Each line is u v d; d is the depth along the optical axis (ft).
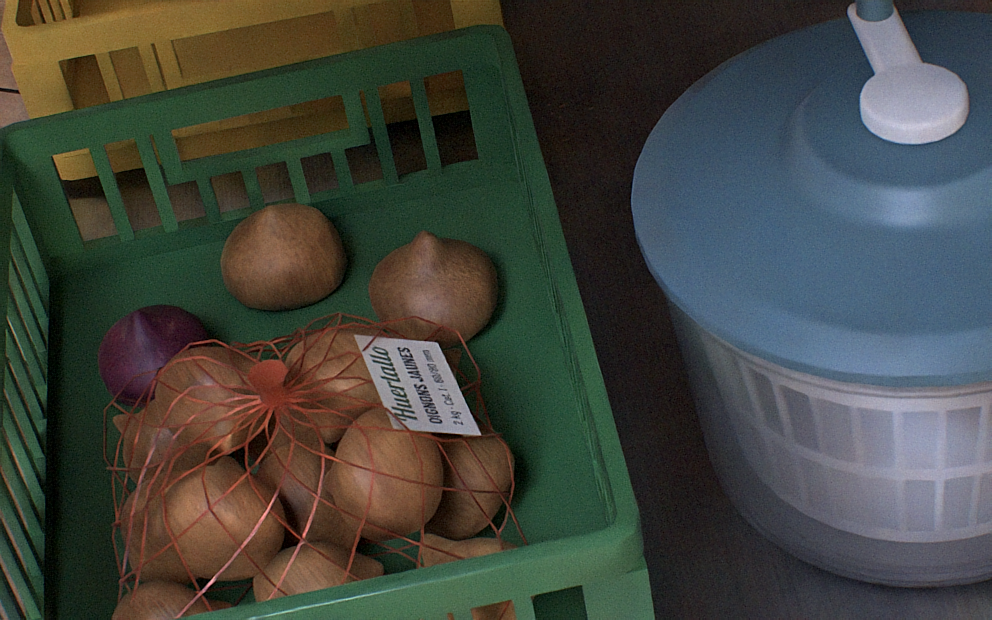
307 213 3.879
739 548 3.383
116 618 3.175
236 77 3.880
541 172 3.539
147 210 4.272
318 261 3.836
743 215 3.048
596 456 3.318
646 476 3.530
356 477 3.107
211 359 3.297
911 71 3.065
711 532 3.417
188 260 4.071
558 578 2.942
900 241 2.939
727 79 3.314
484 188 4.098
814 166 3.029
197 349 3.335
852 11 3.205
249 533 3.136
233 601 3.408
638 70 4.373
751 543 3.387
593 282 3.908
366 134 3.982
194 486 3.129
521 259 3.926
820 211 3.007
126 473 3.663
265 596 3.176
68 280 4.081
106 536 3.558
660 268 3.058
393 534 3.122
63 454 3.722
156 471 3.472
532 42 4.503
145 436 3.464
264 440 3.468
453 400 3.265
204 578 3.455
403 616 2.948
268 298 3.841
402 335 3.429
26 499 3.461
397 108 4.297
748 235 3.019
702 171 3.144
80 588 3.478
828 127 3.067
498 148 4.049
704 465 3.528
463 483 3.194
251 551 3.153
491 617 3.149
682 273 3.026
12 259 3.737
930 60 3.150
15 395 3.556
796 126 3.104
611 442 3.054
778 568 3.340
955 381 2.825
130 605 3.151
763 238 3.006
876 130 3.018
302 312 3.908
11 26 4.129
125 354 3.716
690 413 3.622
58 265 4.074
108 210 4.291
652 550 3.408
